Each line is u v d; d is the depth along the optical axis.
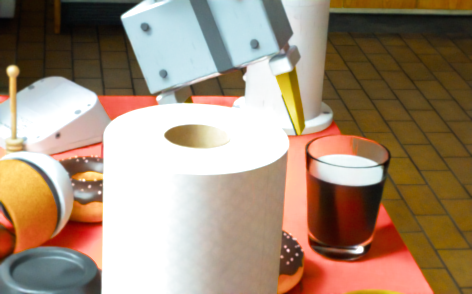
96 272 0.938
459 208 3.376
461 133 3.915
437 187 3.502
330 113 1.494
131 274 0.795
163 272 0.782
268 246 0.803
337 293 1.097
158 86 0.875
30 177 1.099
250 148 0.796
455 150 3.775
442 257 3.092
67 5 4.653
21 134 1.352
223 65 0.857
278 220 0.809
